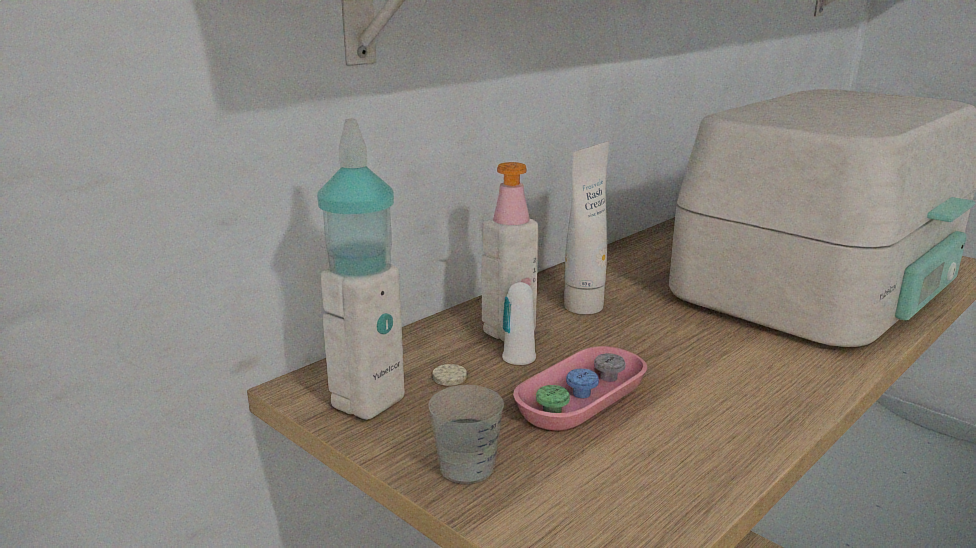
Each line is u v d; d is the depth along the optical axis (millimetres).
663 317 624
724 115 609
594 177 603
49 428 431
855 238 533
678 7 775
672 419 482
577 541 380
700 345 577
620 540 380
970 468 1086
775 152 559
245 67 459
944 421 1169
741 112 621
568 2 653
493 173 639
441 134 586
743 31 883
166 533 502
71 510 452
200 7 431
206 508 519
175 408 483
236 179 473
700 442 459
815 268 554
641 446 455
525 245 559
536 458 444
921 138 551
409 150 567
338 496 605
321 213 525
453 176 607
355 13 501
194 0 428
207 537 526
